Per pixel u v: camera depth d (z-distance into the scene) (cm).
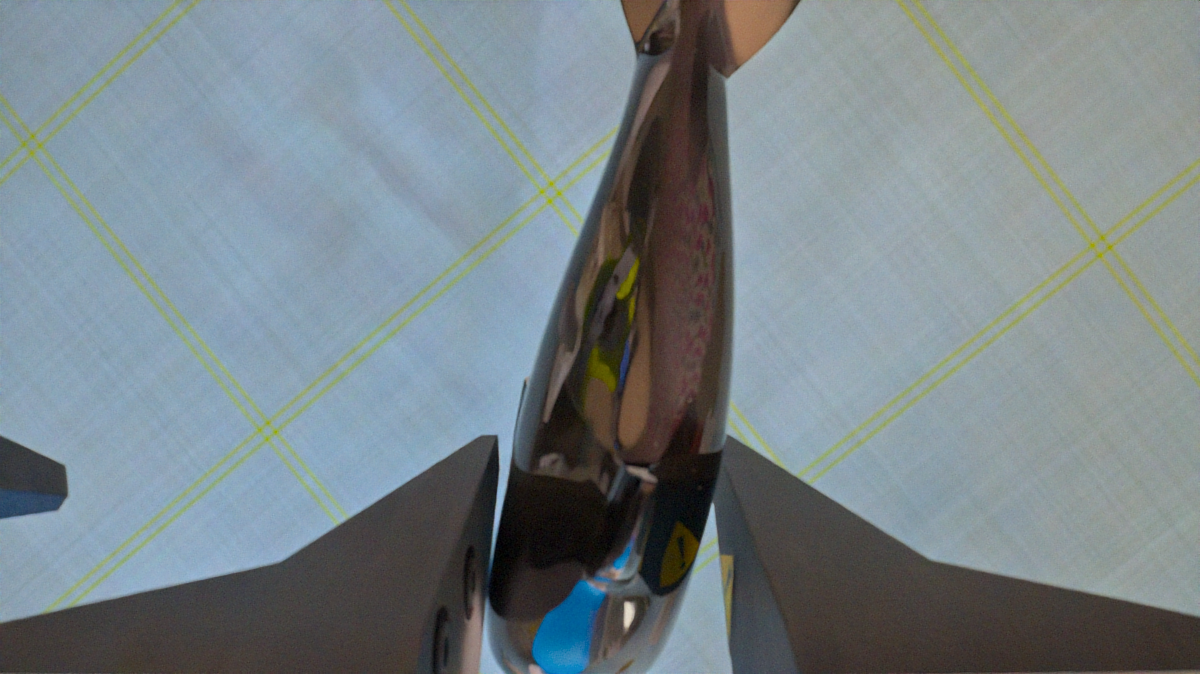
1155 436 17.6
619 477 9.6
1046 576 17.9
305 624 7.7
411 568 8.7
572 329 10.2
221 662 7.3
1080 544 17.8
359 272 18.1
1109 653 7.3
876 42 17.2
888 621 7.7
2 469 9.9
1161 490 17.6
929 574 8.5
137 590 18.9
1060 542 17.8
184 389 18.5
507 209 17.9
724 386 10.5
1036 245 17.4
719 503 12.0
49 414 18.7
